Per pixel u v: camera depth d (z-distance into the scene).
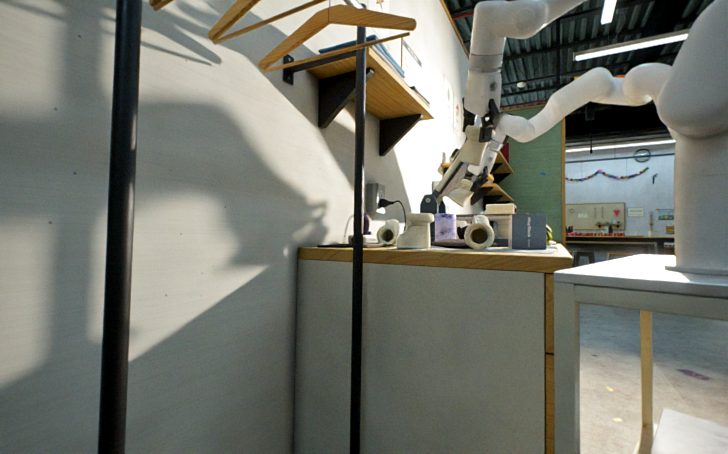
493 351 0.765
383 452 0.880
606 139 8.472
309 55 1.092
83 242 0.570
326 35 1.174
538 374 0.721
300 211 1.051
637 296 0.475
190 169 0.737
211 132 0.782
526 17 0.712
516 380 0.741
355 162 0.869
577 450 0.526
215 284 0.789
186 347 0.727
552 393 0.709
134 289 0.638
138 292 0.644
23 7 0.507
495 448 0.755
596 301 0.508
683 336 3.082
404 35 0.680
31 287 0.513
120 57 0.392
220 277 0.801
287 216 1.000
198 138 0.753
